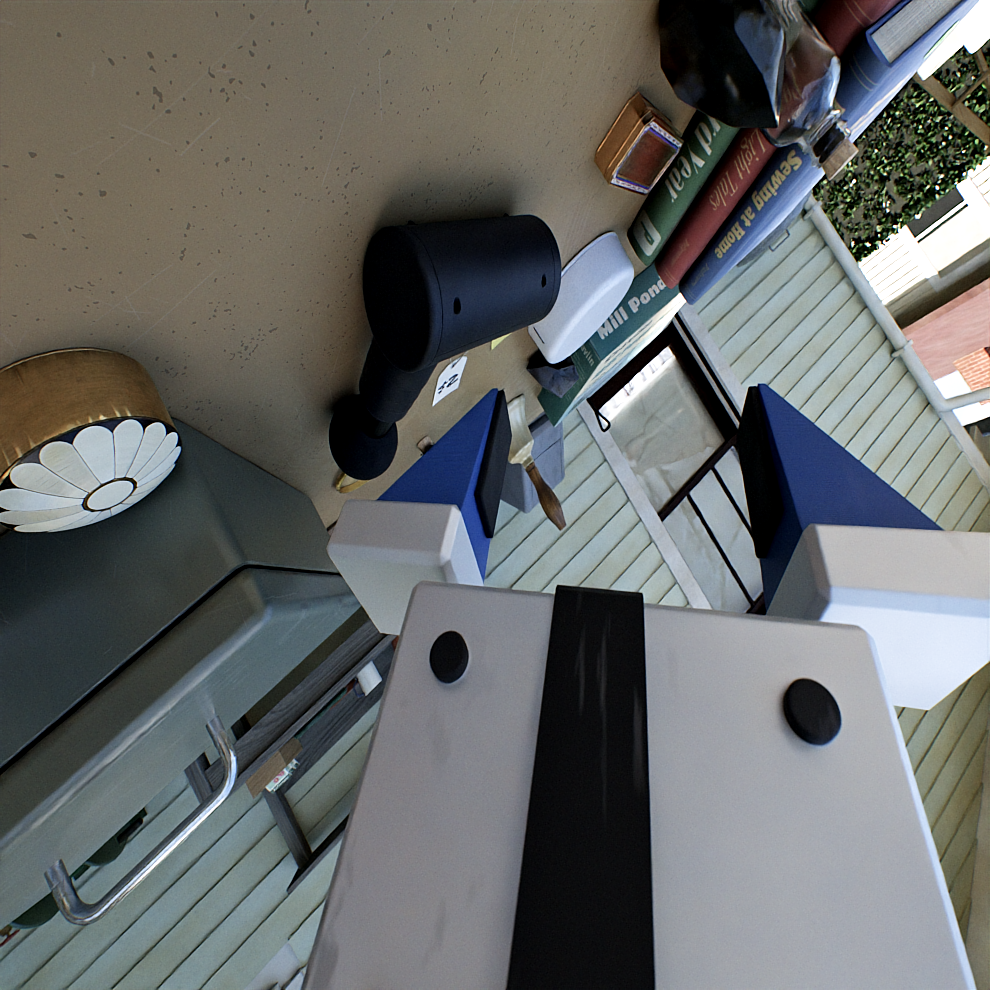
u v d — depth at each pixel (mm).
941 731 2649
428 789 58
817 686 55
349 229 176
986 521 3001
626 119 256
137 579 167
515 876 52
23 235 106
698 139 336
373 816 58
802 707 54
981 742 2686
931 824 2542
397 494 100
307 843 1957
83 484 134
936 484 2988
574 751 54
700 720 57
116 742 157
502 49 165
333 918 53
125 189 113
